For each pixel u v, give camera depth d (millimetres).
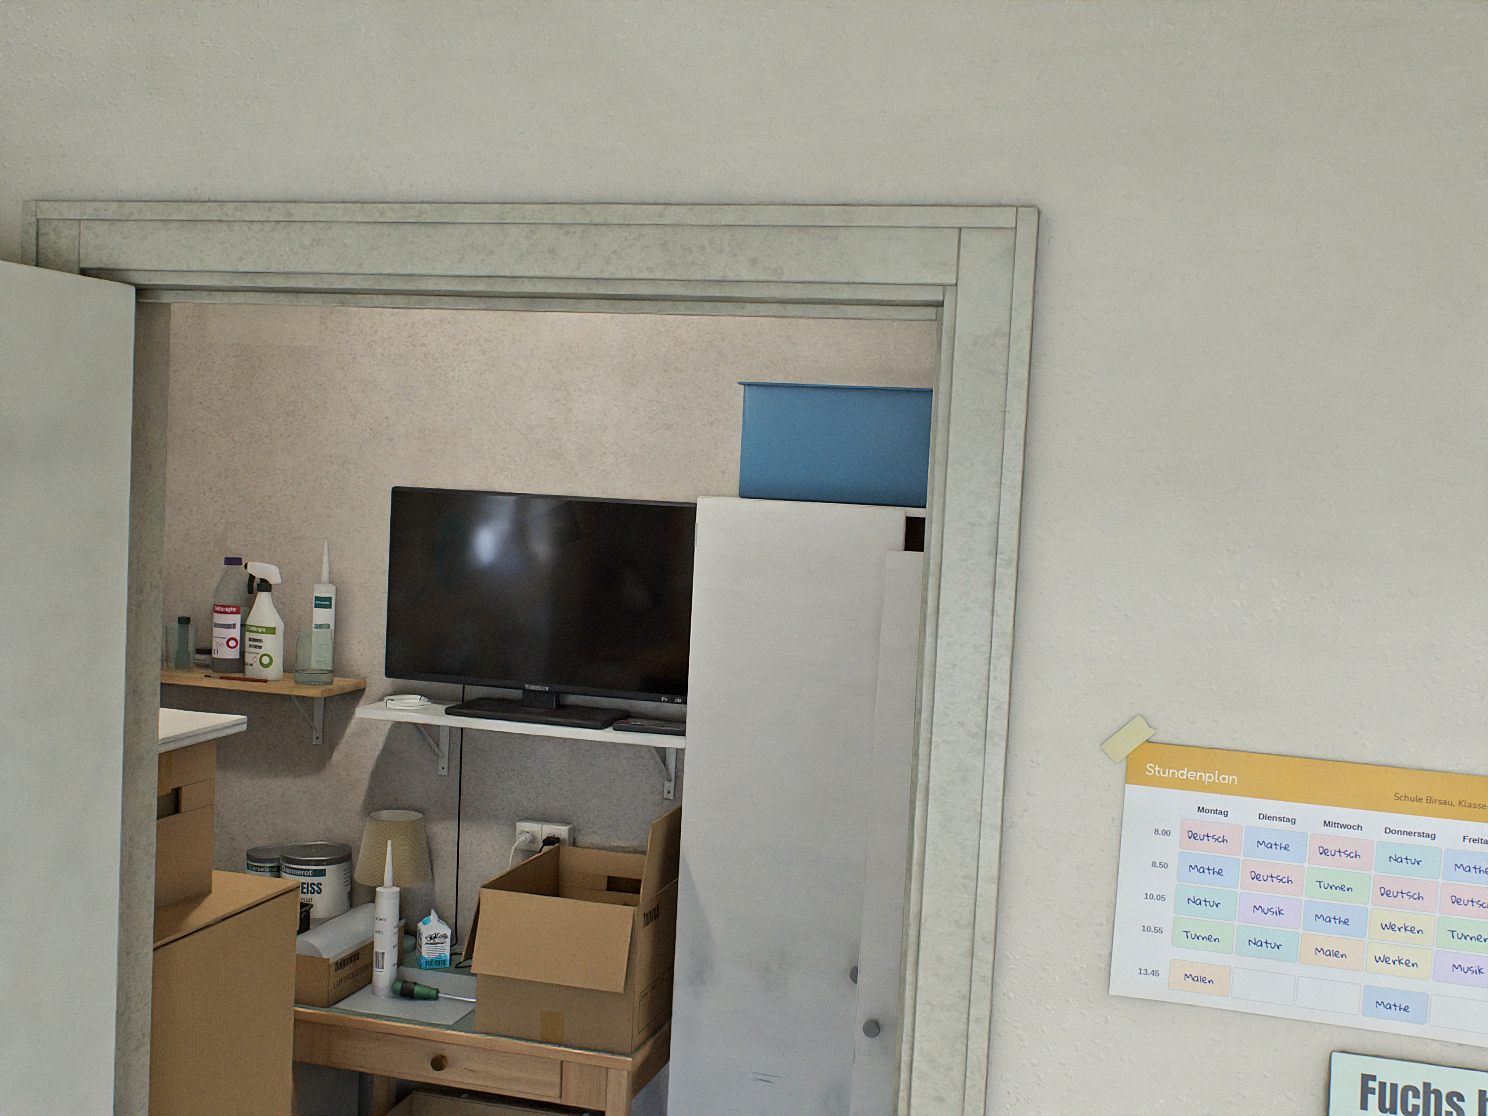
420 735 3745
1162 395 1323
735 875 3105
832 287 1391
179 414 3874
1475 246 1256
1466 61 1252
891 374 3417
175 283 1561
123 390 1551
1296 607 1303
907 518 3393
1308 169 1285
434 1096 3582
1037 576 1356
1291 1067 1320
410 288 1496
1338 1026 1309
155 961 1846
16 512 1429
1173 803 1332
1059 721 1357
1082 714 1351
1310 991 1311
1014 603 1348
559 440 3621
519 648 3535
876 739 2983
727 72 1407
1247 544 1311
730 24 1404
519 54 1457
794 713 3060
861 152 1379
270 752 3851
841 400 3067
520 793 3685
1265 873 1315
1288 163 1289
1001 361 1344
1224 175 1302
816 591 3038
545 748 3664
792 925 3080
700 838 3120
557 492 3628
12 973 1462
